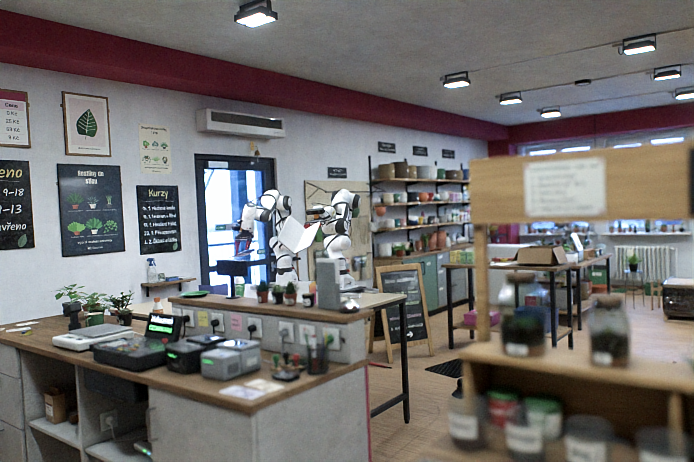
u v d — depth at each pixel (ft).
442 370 16.732
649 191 4.398
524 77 19.851
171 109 16.067
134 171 15.134
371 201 22.118
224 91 16.558
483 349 5.144
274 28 13.347
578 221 4.742
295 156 20.139
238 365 6.811
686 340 19.055
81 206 13.926
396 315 18.225
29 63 12.745
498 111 27.098
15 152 12.791
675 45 16.448
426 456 4.605
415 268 18.838
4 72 12.623
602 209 4.610
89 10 11.682
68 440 8.683
